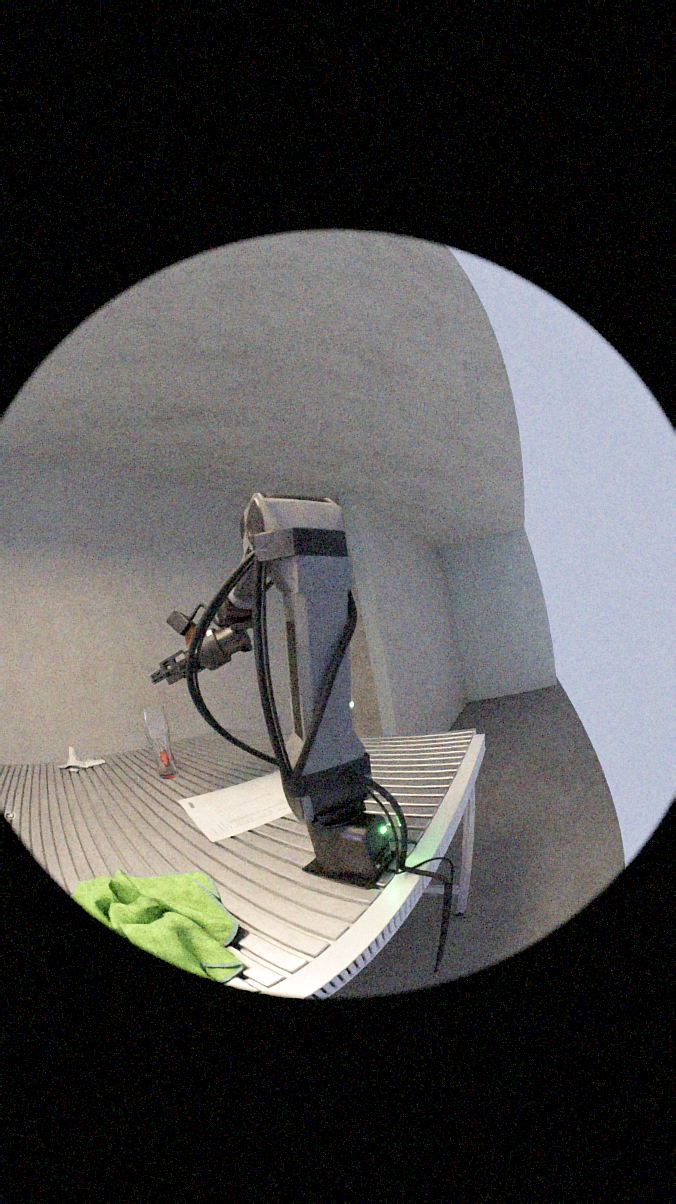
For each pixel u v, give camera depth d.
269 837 0.351
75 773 0.508
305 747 0.239
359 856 0.230
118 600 1.257
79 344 0.320
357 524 2.310
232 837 0.355
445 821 0.322
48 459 0.836
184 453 1.430
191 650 0.241
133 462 1.315
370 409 1.394
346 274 0.463
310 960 0.101
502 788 1.528
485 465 2.064
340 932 0.140
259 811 0.440
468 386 1.165
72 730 0.875
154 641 1.400
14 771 0.333
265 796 0.508
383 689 2.172
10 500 0.643
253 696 1.877
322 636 0.247
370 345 0.906
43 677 0.811
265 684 0.233
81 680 0.995
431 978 0.216
